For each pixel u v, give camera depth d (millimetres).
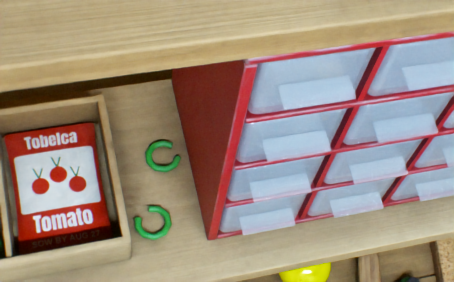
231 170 574
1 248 650
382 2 372
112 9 346
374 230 734
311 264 723
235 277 698
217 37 349
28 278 664
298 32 359
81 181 690
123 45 339
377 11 369
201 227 709
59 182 686
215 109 558
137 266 685
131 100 753
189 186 724
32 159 692
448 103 580
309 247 717
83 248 638
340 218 734
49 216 672
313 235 723
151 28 345
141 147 733
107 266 680
